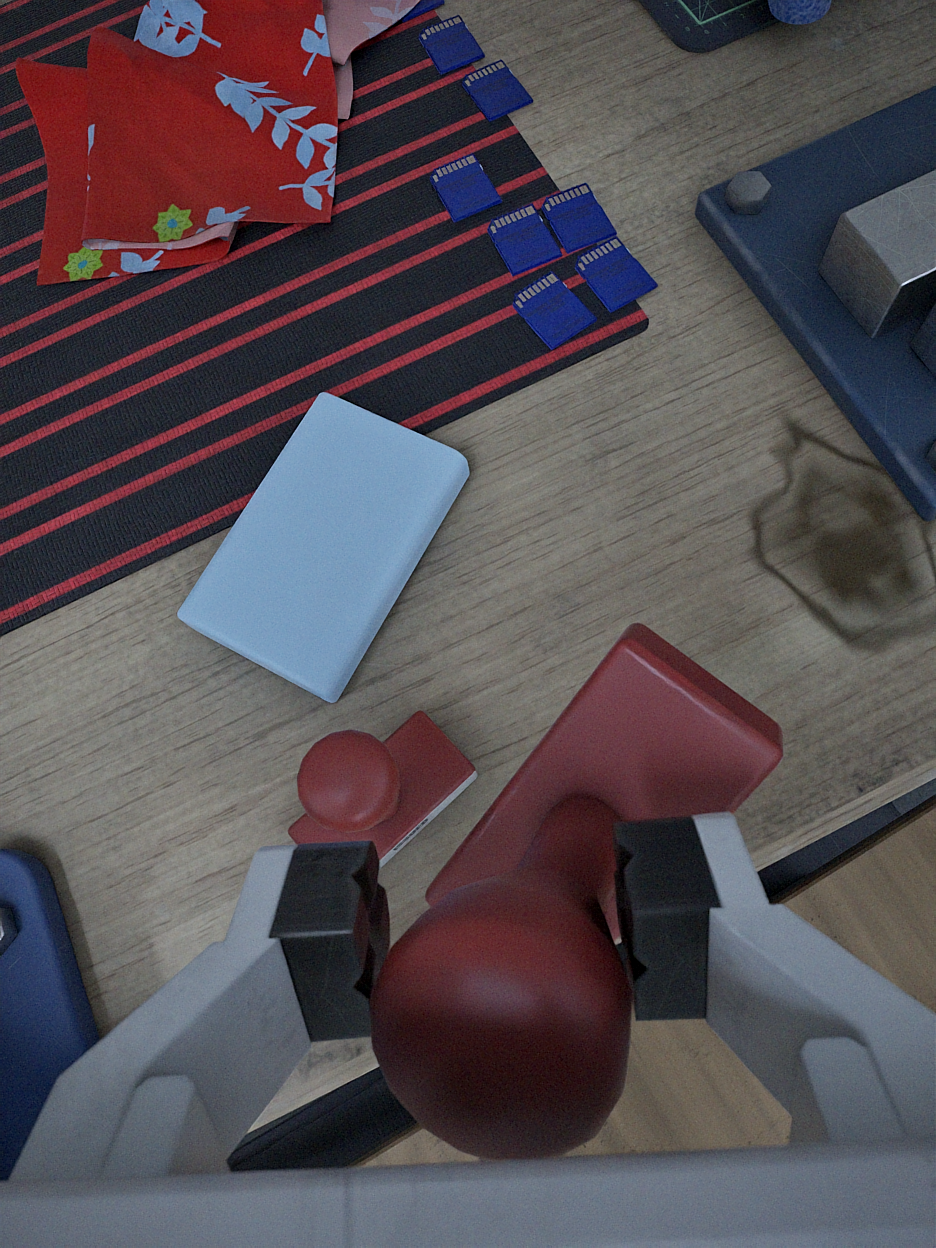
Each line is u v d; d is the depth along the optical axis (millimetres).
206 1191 60
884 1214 54
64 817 312
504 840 141
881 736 294
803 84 388
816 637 307
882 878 374
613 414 343
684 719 127
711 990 94
